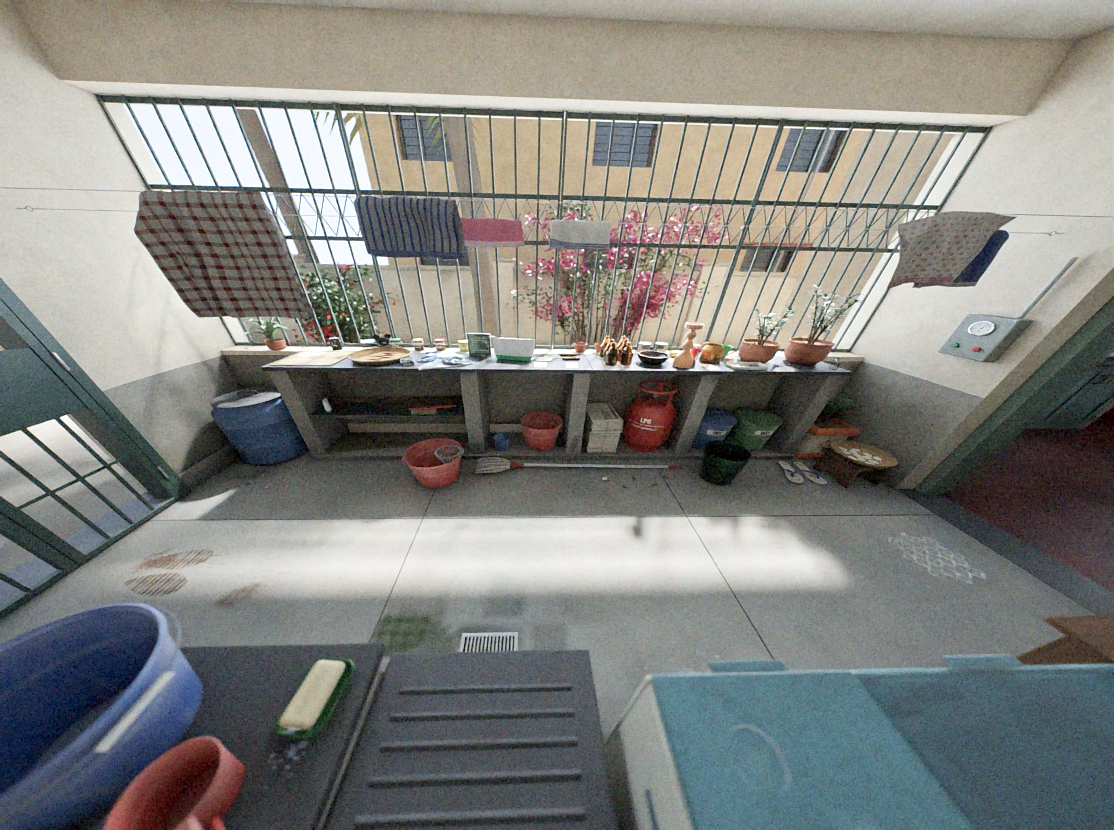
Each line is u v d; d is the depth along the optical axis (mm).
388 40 1292
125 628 585
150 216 1090
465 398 1925
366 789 539
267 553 1470
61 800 426
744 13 1232
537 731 615
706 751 417
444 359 1819
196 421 1894
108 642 585
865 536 1629
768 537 1611
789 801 379
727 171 6476
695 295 4679
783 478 2065
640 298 4750
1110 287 1295
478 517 1701
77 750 414
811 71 1374
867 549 1554
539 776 555
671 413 2071
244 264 1199
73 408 1364
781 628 1206
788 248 1887
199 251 1169
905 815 371
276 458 2067
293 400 1903
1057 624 626
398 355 1984
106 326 1488
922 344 1856
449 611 1242
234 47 1293
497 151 6203
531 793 538
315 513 1706
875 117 1517
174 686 541
